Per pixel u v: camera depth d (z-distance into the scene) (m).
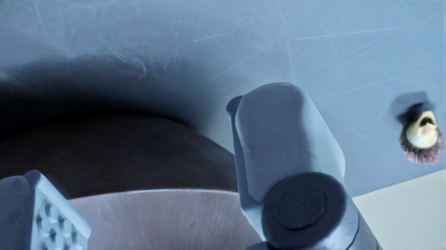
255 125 0.169
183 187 0.455
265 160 0.164
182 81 0.484
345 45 0.479
